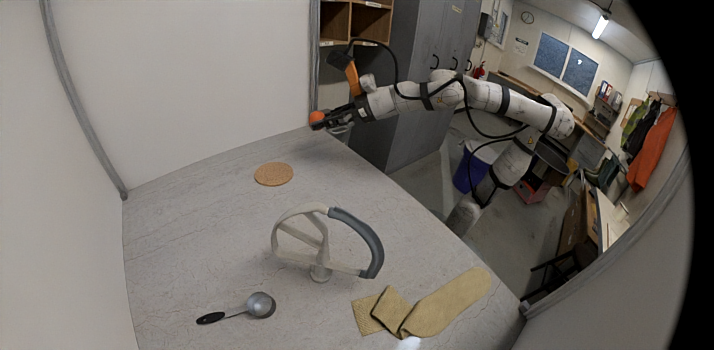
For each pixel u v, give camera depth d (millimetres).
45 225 192
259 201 532
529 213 1412
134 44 339
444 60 1122
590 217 796
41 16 137
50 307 149
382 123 1405
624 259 100
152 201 540
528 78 2251
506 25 1922
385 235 463
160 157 572
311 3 460
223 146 666
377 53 1132
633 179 484
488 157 1288
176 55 415
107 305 278
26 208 157
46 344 115
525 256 1145
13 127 135
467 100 366
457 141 2124
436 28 895
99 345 204
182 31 380
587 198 927
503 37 2109
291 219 495
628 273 81
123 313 315
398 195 542
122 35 307
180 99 498
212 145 643
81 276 241
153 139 527
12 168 136
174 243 453
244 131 669
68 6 174
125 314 320
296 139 715
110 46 307
